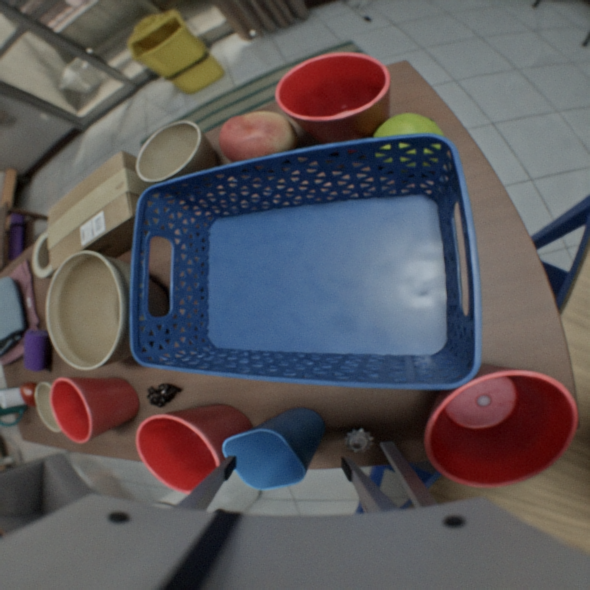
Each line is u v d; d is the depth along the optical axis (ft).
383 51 3.299
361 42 3.425
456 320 0.725
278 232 1.087
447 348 0.813
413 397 0.908
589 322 0.918
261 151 0.950
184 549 0.177
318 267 1.026
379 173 0.786
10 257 5.267
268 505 3.654
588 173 2.377
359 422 0.967
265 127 0.901
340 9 3.566
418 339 0.897
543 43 2.355
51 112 4.972
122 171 1.147
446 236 0.795
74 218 1.263
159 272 1.319
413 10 3.077
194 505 0.337
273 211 1.099
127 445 1.386
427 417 0.885
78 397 1.283
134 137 5.071
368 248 0.967
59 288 1.141
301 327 1.039
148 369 1.324
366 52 3.397
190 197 0.965
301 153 0.690
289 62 3.847
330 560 0.168
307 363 0.852
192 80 4.204
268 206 1.064
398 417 0.920
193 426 0.841
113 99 5.355
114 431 1.426
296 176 0.826
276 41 4.007
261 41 4.130
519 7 2.367
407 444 0.901
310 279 1.035
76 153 5.938
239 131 0.917
